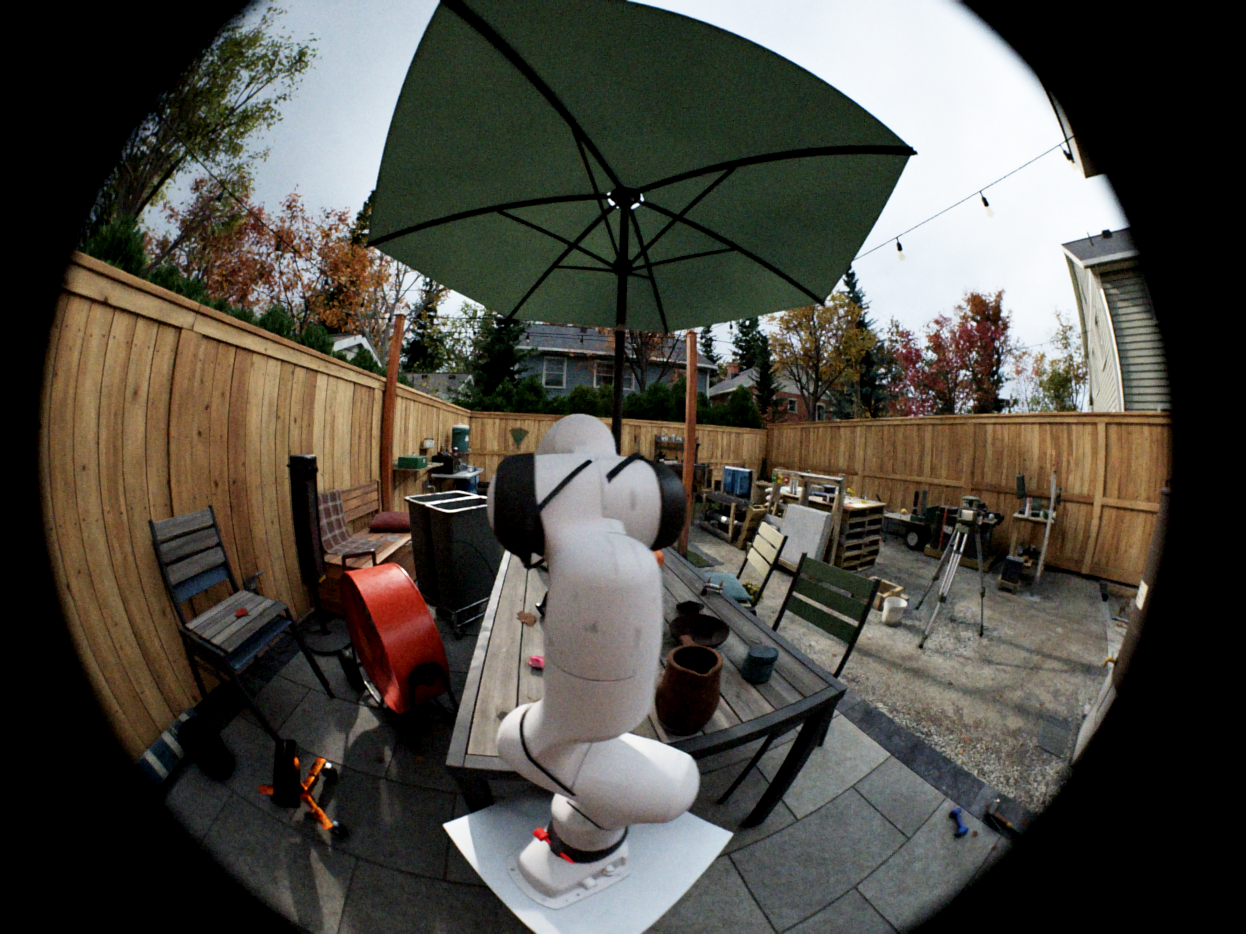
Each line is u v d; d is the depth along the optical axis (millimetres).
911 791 354
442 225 1060
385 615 882
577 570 237
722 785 760
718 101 462
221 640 447
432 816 517
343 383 2067
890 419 4452
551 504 286
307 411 1626
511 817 332
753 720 483
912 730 668
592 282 1734
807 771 716
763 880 279
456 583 1760
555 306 1932
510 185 928
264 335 1067
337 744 655
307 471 1264
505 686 598
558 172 914
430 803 572
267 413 1213
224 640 459
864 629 1695
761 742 959
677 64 356
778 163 672
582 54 350
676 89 449
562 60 372
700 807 667
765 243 1141
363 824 355
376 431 2706
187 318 490
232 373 886
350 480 2259
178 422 536
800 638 1780
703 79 391
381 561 1780
